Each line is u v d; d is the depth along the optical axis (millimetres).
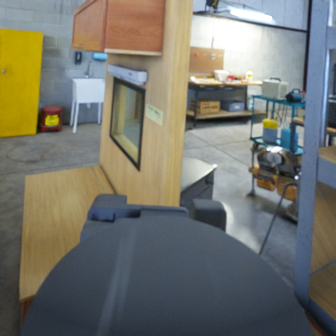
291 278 1647
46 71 4452
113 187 1875
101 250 66
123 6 1211
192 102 5553
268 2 7230
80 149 3521
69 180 1928
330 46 560
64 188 1814
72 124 4648
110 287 56
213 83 5156
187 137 4350
